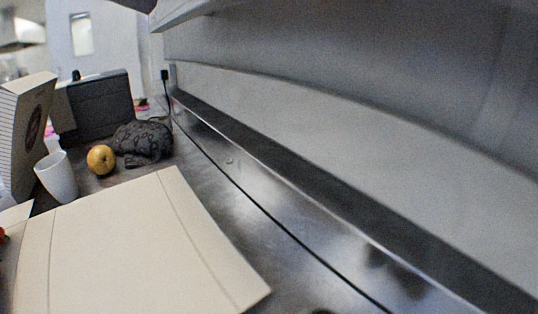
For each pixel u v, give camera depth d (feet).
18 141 0.644
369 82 0.699
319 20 0.750
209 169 1.491
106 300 0.457
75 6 3.388
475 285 0.443
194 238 0.783
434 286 0.483
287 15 0.859
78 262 0.534
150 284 0.564
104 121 1.705
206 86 1.491
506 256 0.352
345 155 0.743
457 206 0.468
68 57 4.034
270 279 0.803
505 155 0.403
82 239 0.630
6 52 6.181
